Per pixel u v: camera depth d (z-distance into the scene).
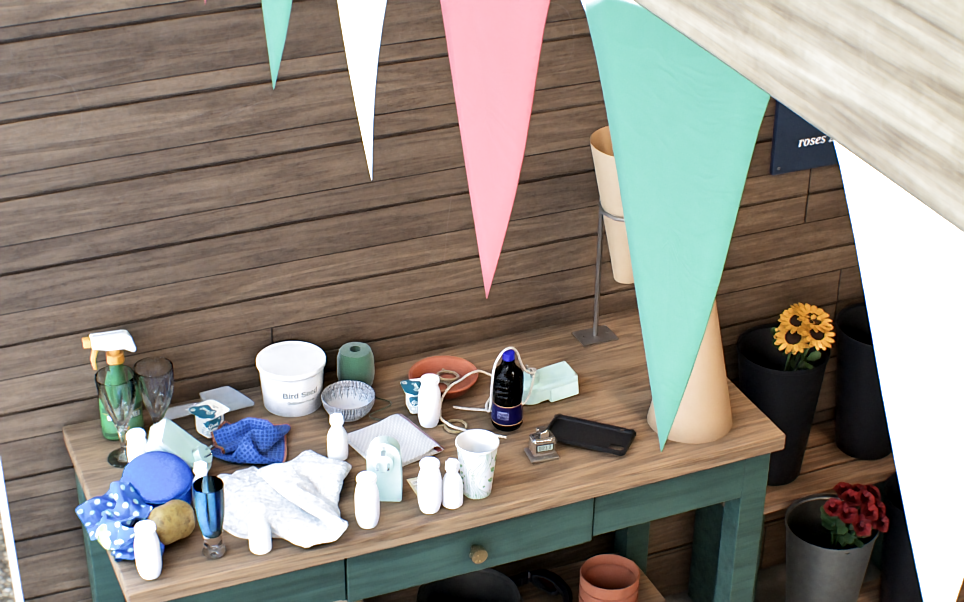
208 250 3.334
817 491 3.966
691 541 4.229
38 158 3.107
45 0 2.980
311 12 3.198
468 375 3.508
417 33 3.306
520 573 3.938
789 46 0.460
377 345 3.593
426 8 3.290
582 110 3.537
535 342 3.690
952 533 0.636
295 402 3.402
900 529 3.882
